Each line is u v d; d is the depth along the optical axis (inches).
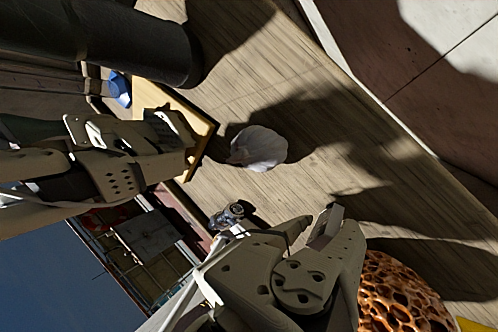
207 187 9.43
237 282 2.30
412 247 4.74
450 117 8.62
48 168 3.65
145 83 7.35
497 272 3.93
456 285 4.57
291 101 4.69
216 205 9.82
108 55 4.03
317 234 4.31
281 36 4.10
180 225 113.24
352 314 2.53
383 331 3.01
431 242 4.41
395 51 7.60
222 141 7.00
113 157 4.57
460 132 9.15
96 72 10.02
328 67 3.88
